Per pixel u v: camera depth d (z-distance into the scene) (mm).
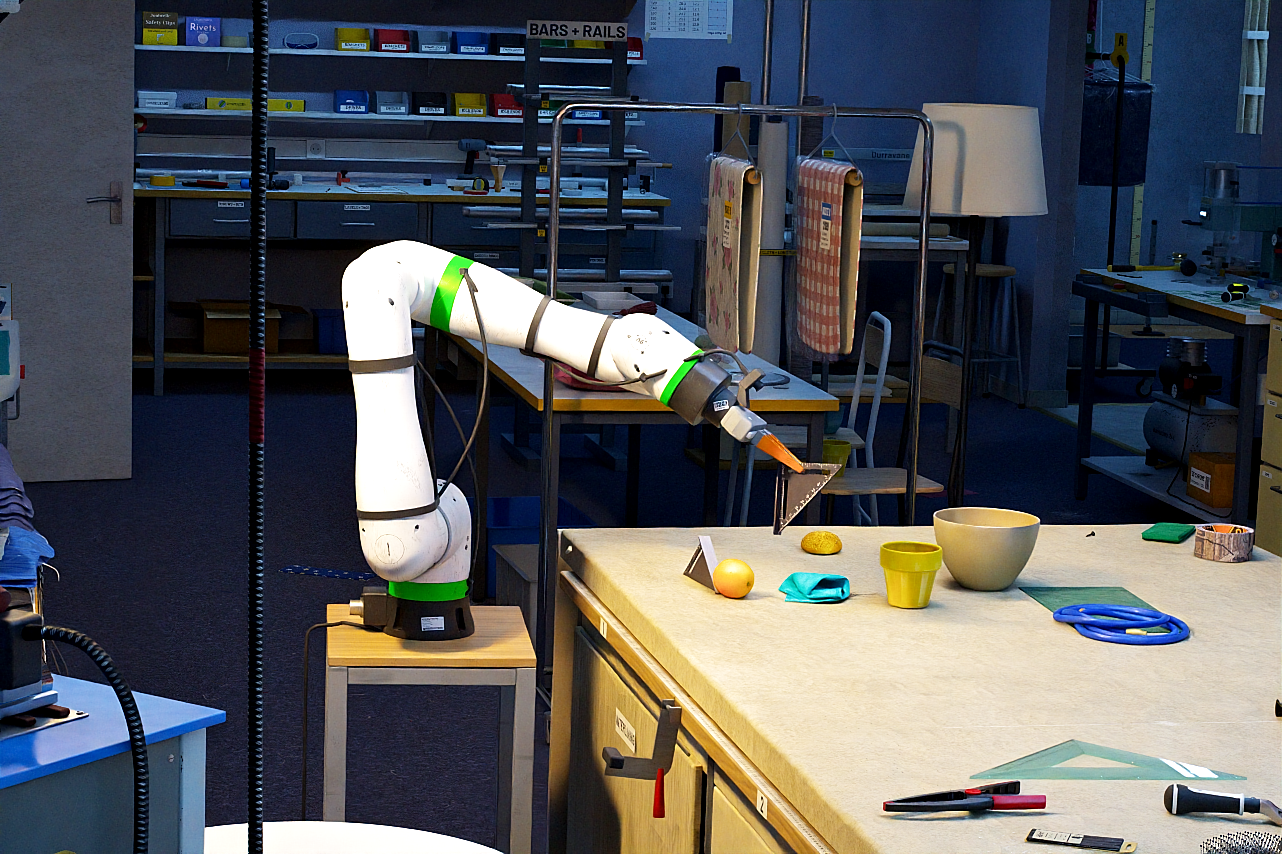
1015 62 12930
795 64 13254
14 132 9777
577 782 5083
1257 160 16304
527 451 10771
